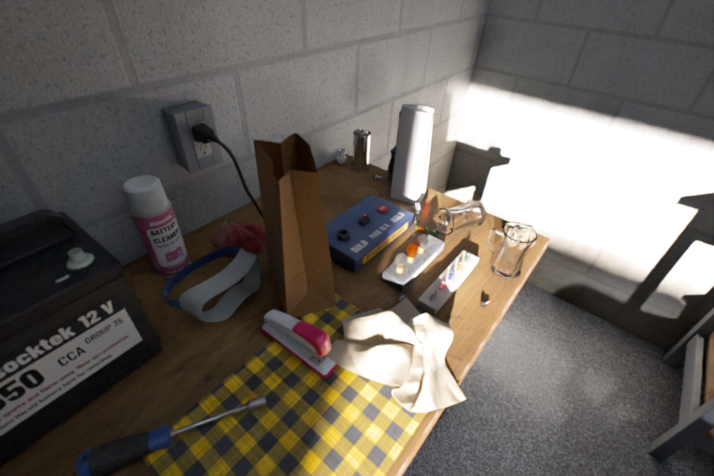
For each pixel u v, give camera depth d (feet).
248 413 1.686
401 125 2.795
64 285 1.404
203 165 2.392
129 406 1.697
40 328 1.376
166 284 2.192
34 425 1.518
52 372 1.484
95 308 1.519
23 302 1.332
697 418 3.792
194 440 1.587
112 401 1.712
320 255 1.942
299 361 1.905
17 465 1.494
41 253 1.530
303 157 2.004
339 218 2.701
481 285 2.401
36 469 1.485
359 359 1.854
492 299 2.308
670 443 4.128
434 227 2.879
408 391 1.796
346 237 2.479
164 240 2.168
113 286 1.544
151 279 2.326
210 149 2.374
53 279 1.425
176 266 2.314
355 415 1.698
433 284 2.309
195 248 2.574
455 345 2.029
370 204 2.863
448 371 1.889
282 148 1.902
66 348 1.490
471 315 2.201
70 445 1.559
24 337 1.344
